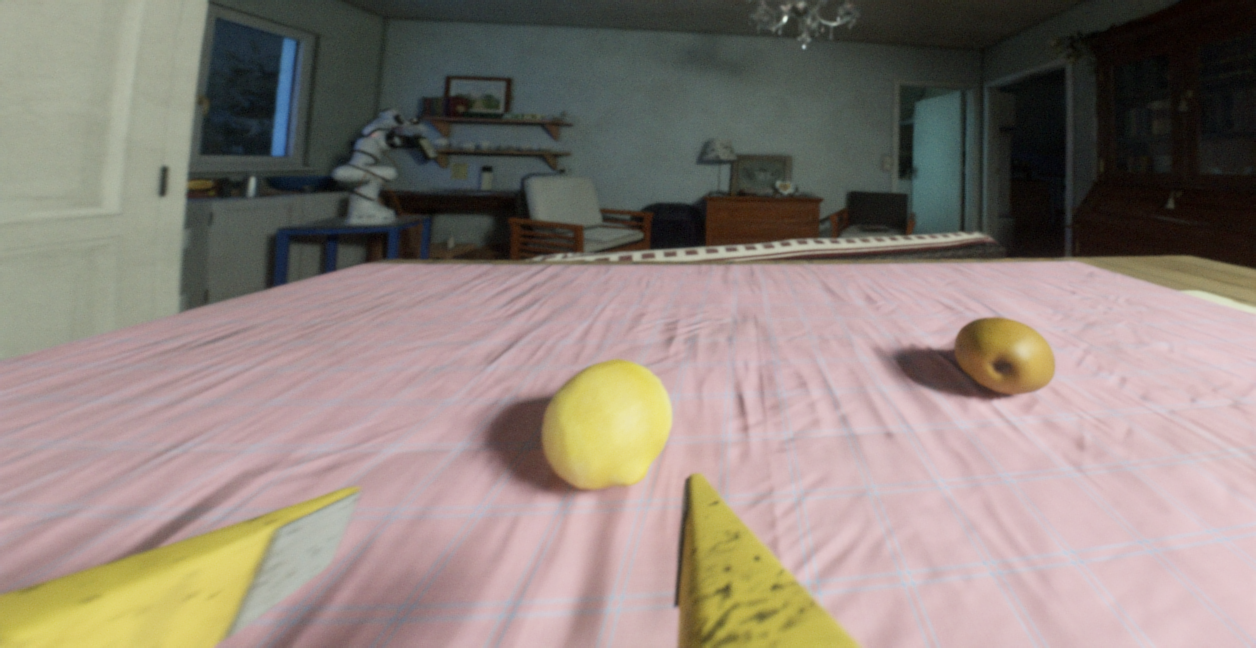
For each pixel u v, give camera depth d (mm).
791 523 160
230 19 2059
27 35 558
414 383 252
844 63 3404
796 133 3336
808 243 898
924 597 130
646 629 118
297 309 364
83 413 200
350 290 423
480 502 164
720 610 51
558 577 134
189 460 175
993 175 3404
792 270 561
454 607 122
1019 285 506
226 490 160
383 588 126
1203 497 171
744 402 245
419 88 3029
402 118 2514
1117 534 153
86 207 634
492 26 3105
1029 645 114
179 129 750
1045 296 463
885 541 152
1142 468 190
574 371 276
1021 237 4548
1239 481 179
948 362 301
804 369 287
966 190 3564
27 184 566
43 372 234
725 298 438
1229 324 377
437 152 2927
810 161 3339
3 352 540
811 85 3366
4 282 544
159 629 51
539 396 245
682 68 3254
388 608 120
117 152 666
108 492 153
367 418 215
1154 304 436
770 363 295
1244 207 1347
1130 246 1667
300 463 179
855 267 584
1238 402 246
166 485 160
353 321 344
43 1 570
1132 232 1660
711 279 508
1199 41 1540
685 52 3262
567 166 3127
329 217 2268
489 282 470
